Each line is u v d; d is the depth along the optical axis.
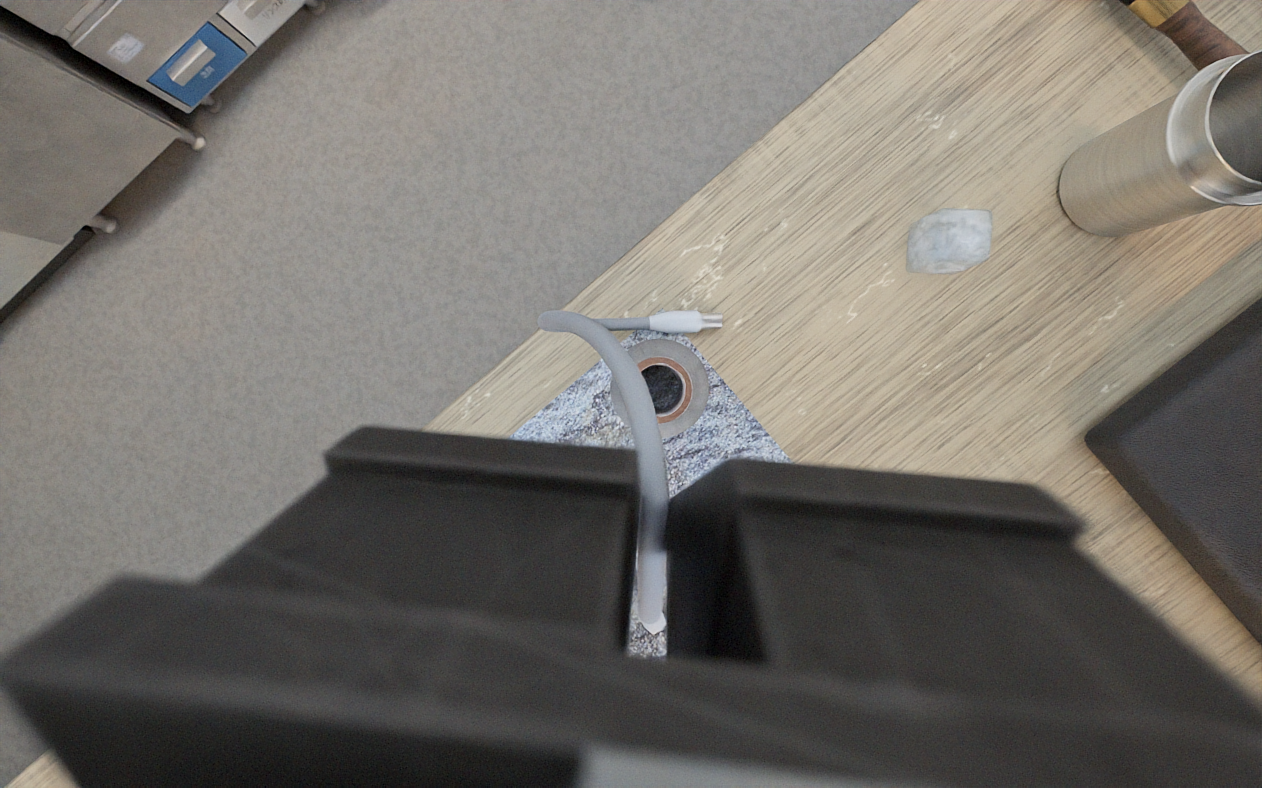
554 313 0.171
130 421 1.244
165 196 1.229
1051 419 0.257
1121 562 0.256
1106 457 0.238
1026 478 0.259
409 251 1.187
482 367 1.178
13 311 1.260
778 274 0.266
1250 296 0.250
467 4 1.168
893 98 0.261
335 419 1.206
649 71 1.140
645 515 0.115
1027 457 0.258
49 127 0.924
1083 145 0.248
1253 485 0.220
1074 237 0.255
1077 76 0.254
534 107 1.160
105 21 0.912
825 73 1.112
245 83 1.210
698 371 0.218
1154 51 0.251
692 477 0.269
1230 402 0.220
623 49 1.144
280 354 1.213
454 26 1.171
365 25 1.186
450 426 0.280
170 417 1.236
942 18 0.258
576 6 1.150
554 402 0.274
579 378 0.272
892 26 0.260
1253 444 0.219
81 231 1.213
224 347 1.223
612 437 0.272
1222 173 0.188
